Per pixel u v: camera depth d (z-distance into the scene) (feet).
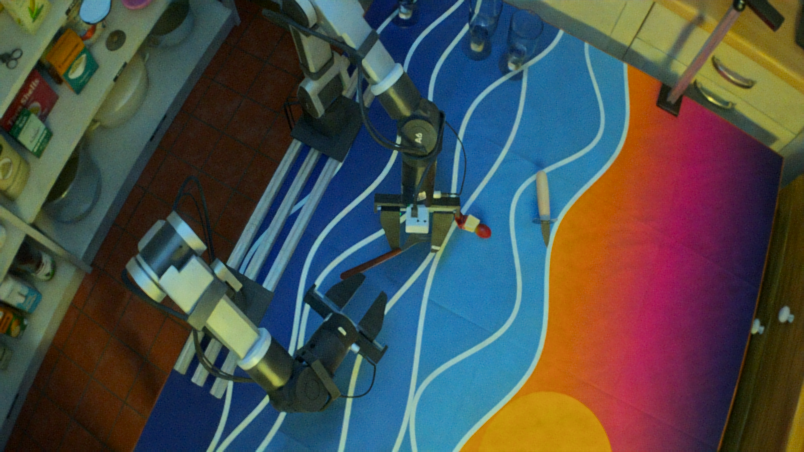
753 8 3.040
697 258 3.877
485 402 3.555
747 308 3.777
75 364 5.760
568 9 4.534
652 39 4.289
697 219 3.965
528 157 4.057
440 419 3.516
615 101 4.224
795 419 2.967
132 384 5.736
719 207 4.000
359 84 2.683
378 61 2.783
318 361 2.565
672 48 4.247
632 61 4.615
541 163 4.047
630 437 3.504
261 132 6.635
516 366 3.626
